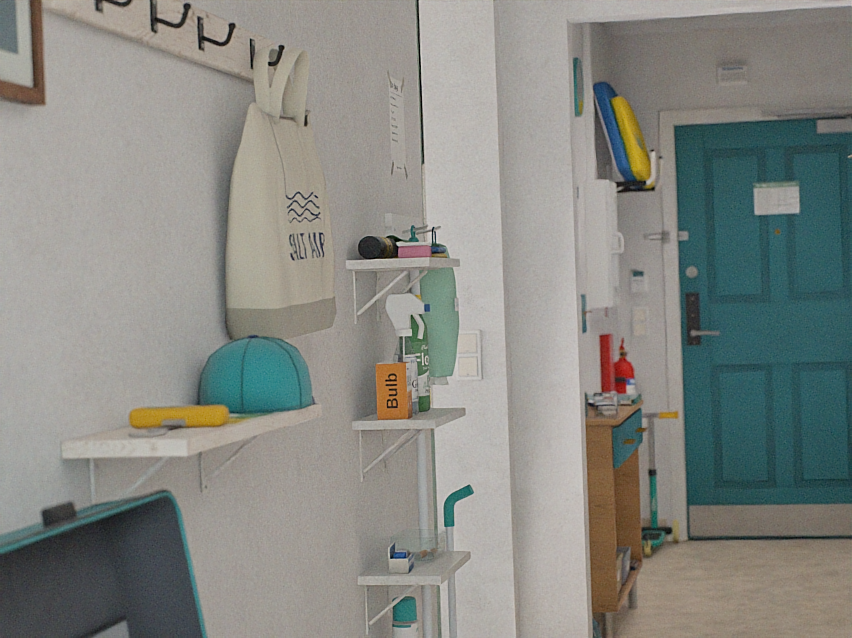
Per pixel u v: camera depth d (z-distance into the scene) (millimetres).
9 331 2047
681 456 8858
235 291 2766
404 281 4109
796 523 8770
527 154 5558
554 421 5563
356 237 3674
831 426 8732
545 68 5540
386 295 3925
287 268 2829
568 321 5546
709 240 8832
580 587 5560
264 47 2906
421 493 4027
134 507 2207
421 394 3764
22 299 2084
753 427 8806
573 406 5550
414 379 3666
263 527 2981
